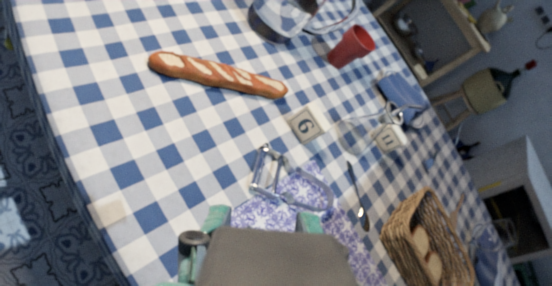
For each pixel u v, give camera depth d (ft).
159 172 1.302
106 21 1.455
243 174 1.540
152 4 1.668
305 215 0.585
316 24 2.528
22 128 3.057
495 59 7.485
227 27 1.922
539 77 6.765
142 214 1.166
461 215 2.638
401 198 2.183
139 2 1.622
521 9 6.549
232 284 0.169
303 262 0.201
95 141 1.170
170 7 1.733
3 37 3.261
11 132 2.964
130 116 1.330
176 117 1.466
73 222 3.010
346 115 2.212
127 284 1.430
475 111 7.409
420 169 2.506
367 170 2.088
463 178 2.894
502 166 4.426
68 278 2.736
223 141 1.557
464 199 2.784
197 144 1.469
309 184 1.744
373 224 1.903
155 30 1.606
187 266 0.404
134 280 1.019
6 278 2.375
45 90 1.108
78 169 1.073
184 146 1.427
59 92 1.145
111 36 1.439
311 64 2.238
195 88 1.596
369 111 2.408
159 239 1.162
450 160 2.887
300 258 0.207
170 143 1.393
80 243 2.961
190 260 0.391
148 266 1.077
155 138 1.360
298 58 2.183
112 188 1.131
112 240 1.039
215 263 0.190
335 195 1.823
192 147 1.448
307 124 1.763
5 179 2.750
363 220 1.845
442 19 8.156
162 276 1.093
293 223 1.574
